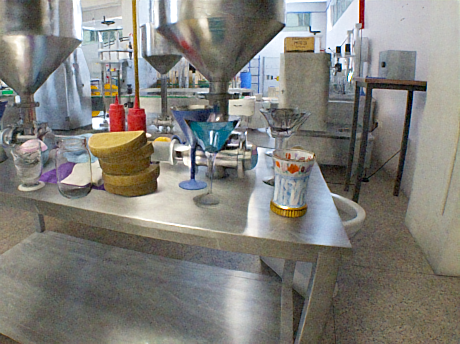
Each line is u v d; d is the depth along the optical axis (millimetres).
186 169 843
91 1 8990
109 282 1132
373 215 1920
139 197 660
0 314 942
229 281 1113
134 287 1101
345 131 2612
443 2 1279
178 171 828
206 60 662
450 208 1182
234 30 580
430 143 1483
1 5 748
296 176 520
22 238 1821
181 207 605
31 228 1950
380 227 1753
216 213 573
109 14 11202
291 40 2625
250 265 1510
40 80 963
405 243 1539
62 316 950
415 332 932
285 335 833
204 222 540
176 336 866
